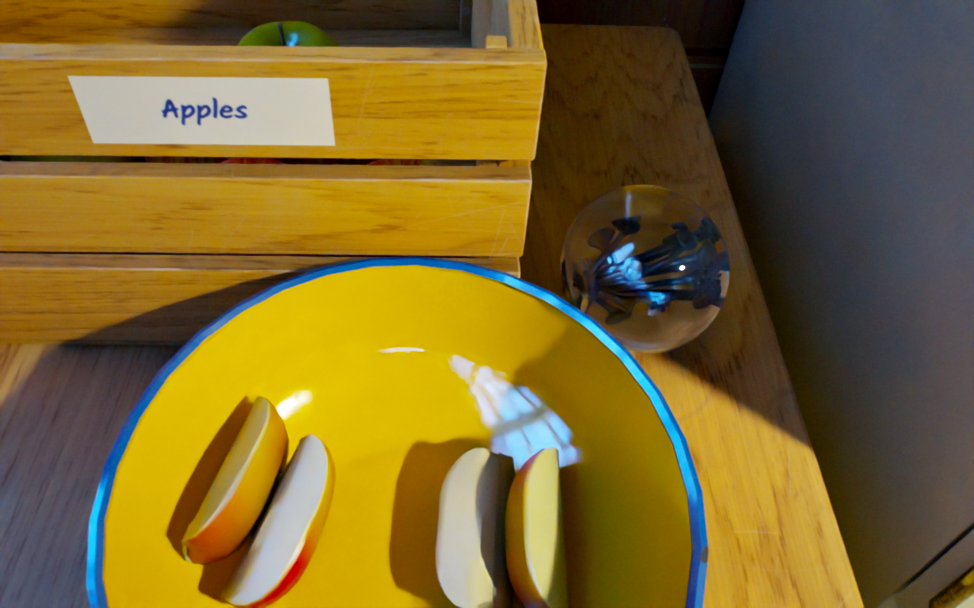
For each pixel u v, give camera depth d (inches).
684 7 25.35
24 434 14.07
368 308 13.63
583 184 18.73
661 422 11.27
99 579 9.63
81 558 12.54
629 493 11.84
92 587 9.54
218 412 12.66
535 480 11.78
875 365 16.38
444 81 10.79
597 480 12.43
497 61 10.57
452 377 13.96
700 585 9.57
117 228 12.92
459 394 13.88
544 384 13.30
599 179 18.85
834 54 18.66
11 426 14.18
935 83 14.66
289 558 10.91
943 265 14.23
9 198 12.46
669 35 23.29
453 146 11.60
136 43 22.34
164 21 22.78
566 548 12.17
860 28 17.49
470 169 12.25
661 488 11.10
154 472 11.42
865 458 16.65
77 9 22.54
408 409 13.92
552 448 12.34
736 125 25.05
